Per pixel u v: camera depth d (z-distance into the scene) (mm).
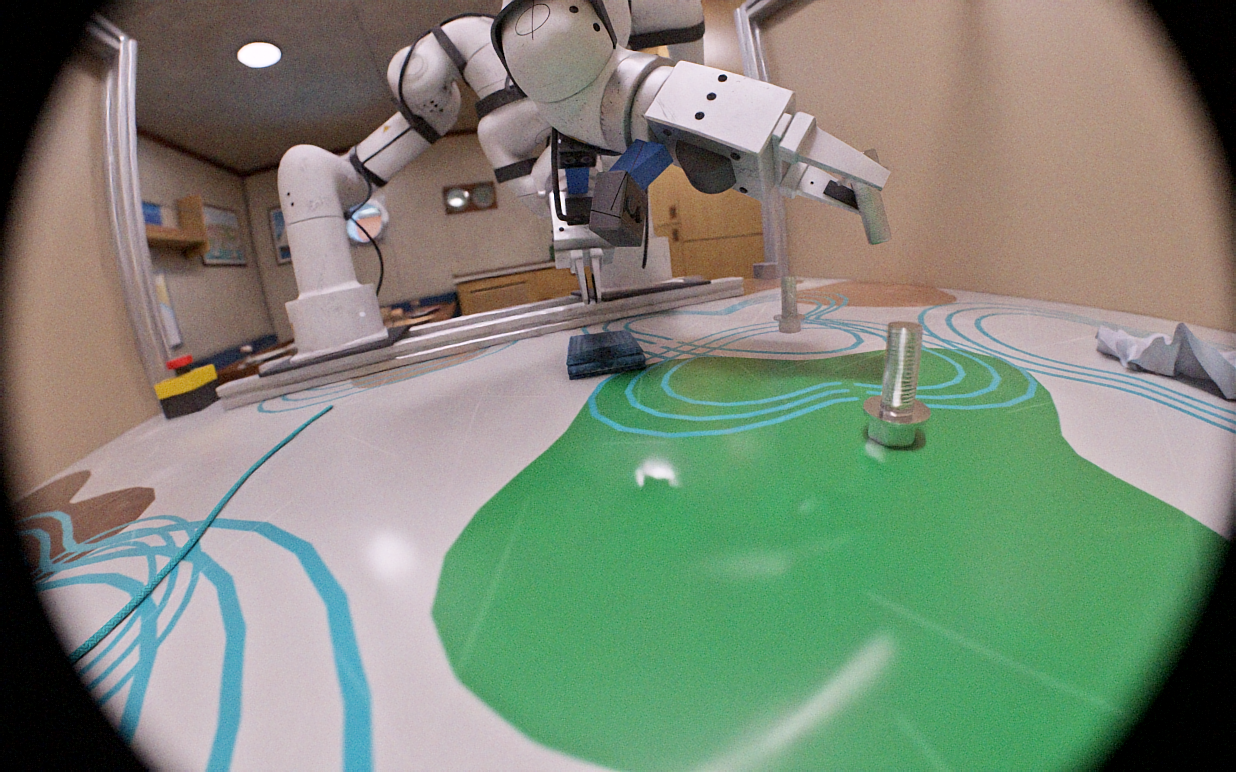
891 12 401
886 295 479
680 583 101
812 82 592
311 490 165
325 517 142
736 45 1119
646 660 78
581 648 83
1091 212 265
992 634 58
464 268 2699
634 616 92
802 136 172
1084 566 60
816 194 214
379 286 541
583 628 89
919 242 511
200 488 163
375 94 1580
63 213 192
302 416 285
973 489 108
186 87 830
